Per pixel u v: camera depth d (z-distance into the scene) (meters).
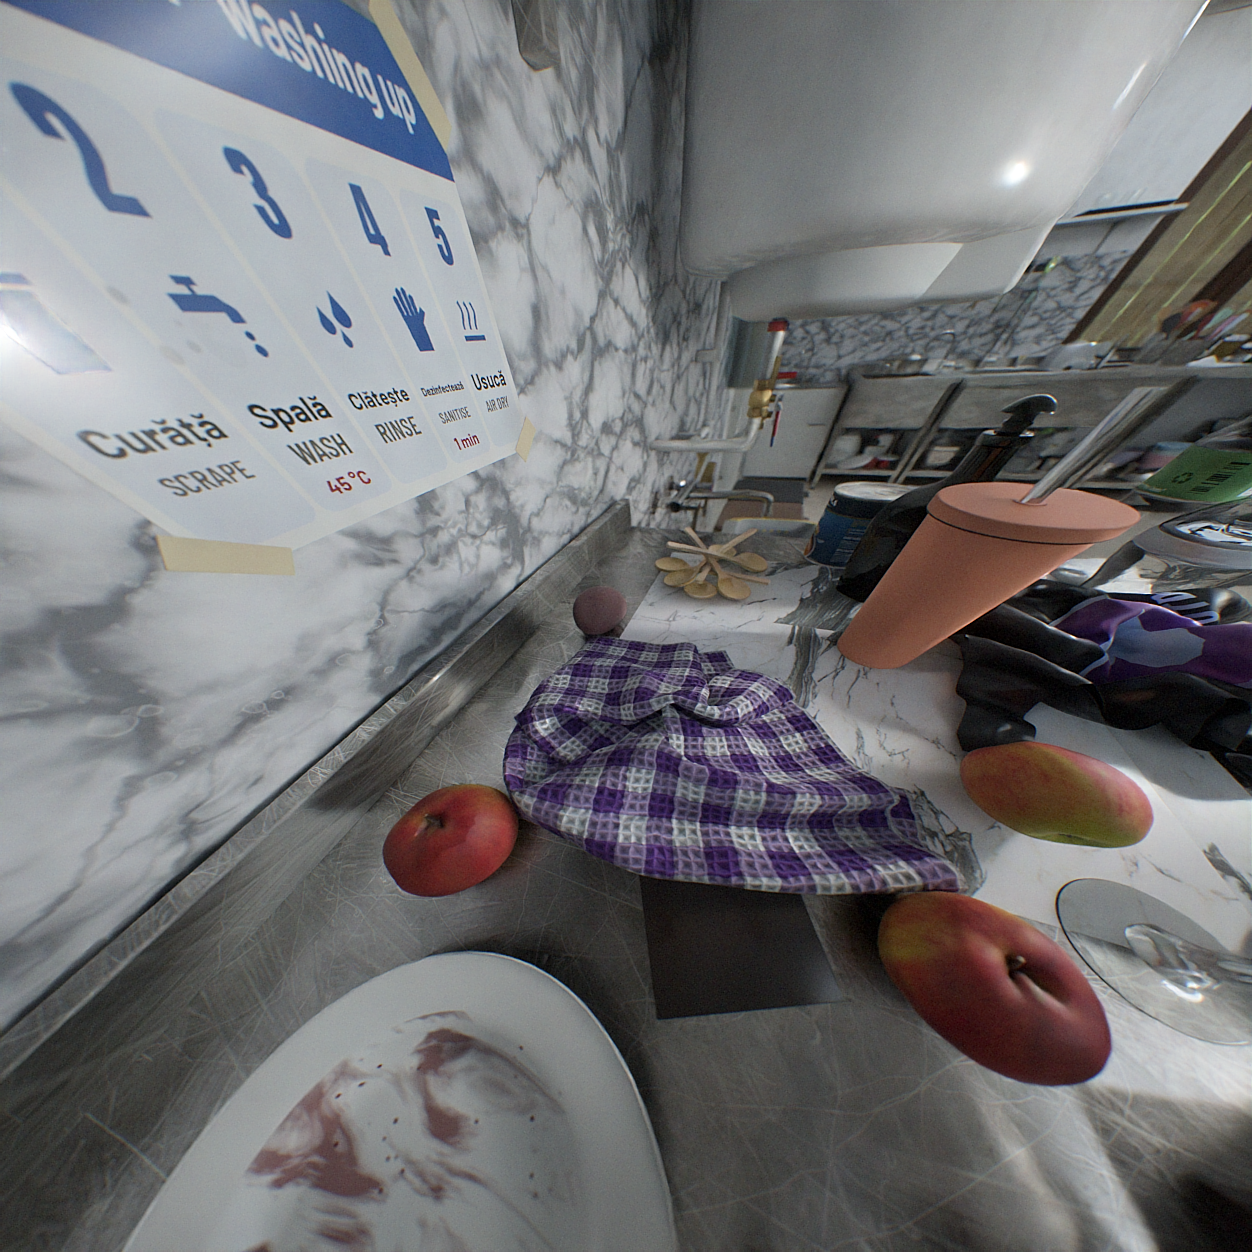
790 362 2.793
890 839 0.202
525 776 0.233
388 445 0.208
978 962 0.129
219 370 0.139
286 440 0.164
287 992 0.173
